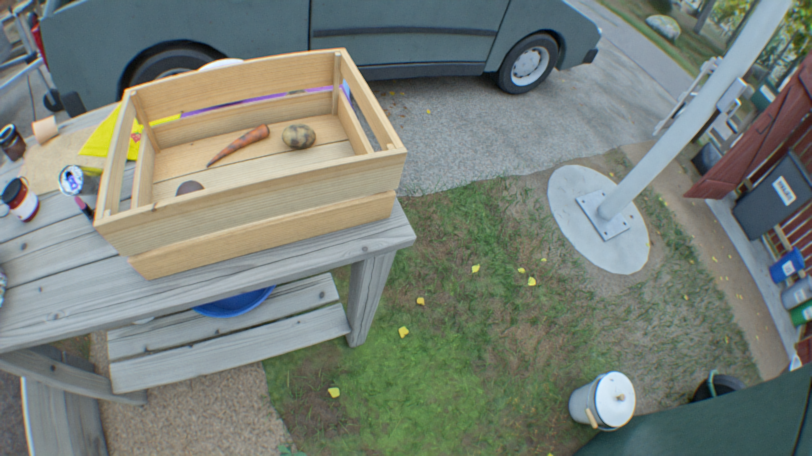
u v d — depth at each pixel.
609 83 3.143
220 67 0.480
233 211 0.384
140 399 0.818
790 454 0.221
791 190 1.632
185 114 0.618
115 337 0.765
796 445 0.226
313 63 0.559
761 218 2.004
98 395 0.615
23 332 0.293
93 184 0.401
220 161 0.554
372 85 2.094
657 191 2.137
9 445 0.339
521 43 1.942
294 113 0.638
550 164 1.985
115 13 0.824
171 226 0.351
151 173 0.496
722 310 1.568
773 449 0.278
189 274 0.438
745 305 1.680
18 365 0.331
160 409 0.864
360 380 1.099
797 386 0.354
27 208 0.377
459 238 1.510
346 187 0.444
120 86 1.164
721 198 2.283
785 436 0.273
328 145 0.622
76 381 0.523
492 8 1.606
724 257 1.921
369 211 0.520
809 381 0.322
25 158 0.461
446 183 1.705
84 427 0.643
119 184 0.354
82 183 0.363
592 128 2.398
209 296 0.432
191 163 0.539
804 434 0.218
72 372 0.521
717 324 1.510
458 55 1.836
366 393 1.076
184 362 0.795
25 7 1.415
